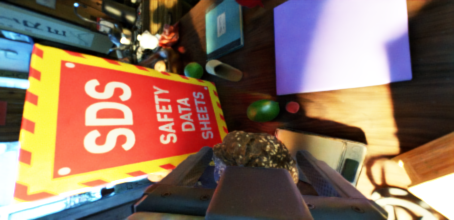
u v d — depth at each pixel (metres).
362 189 0.212
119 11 0.910
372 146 0.206
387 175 0.196
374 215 0.066
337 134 0.233
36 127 0.176
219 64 0.374
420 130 0.179
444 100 0.168
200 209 0.069
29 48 1.505
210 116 0.368
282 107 0.295
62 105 0.199
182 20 0.574
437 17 0.174
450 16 0.168
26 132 0.170
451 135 0.162
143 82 0.287
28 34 1.141
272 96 0.310
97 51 1.433
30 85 0.187
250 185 0.059
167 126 0.284
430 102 0.175
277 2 0.310
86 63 0.236
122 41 0.913
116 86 0.252
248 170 0.072
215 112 0.386
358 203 0.074
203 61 0.474
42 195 0.160
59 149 0.181
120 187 2.305
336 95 0.236
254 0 0.288
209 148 0.184
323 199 0.077
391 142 0.194
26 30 1.092
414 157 0.164
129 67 0.281
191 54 0.523
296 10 0.272
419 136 0.179
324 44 0.240
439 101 0.170
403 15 0.184
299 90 0.263
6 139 1.258
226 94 0.400
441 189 0.102
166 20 0.987
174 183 0.106
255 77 0.340
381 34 0.196
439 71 0.171
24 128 0.170
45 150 0.174
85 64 0.235
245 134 0.188
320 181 0.121
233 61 0.387
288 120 0.286
